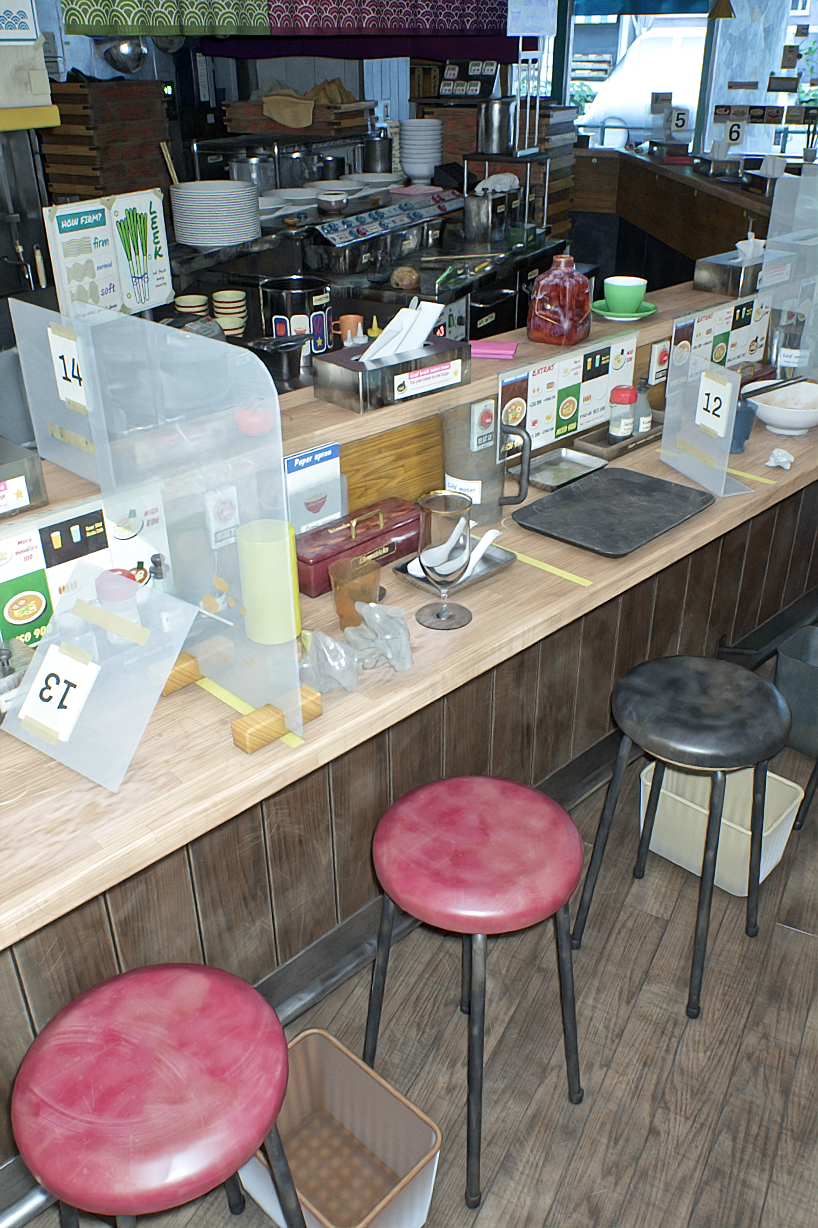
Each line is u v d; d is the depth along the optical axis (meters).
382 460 1.703
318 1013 1.959
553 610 1.488
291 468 1.539
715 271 2.379
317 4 2.934
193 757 1.186
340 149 6.811
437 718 1.974
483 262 3.808
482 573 1.546
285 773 1.187
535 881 1.409
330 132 4.473
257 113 4.598
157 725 1.242
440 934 2.130
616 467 1.930
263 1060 1.166
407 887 1.415
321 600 1.517
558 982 2.019
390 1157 1.668
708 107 6.883
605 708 2.463
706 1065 1.854
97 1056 1.172
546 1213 1.622
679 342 2.225
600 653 2.349
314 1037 1.703
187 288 3.694
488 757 2.158
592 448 2.003
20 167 5.558
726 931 2.132
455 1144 1.725
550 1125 1.754
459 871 1.426
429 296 3.328
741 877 2.181
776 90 6.630
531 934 2.128
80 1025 1.207
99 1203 1.048
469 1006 1.941
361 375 1.613
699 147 6.983
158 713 1.264
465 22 3.743
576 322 1.983
